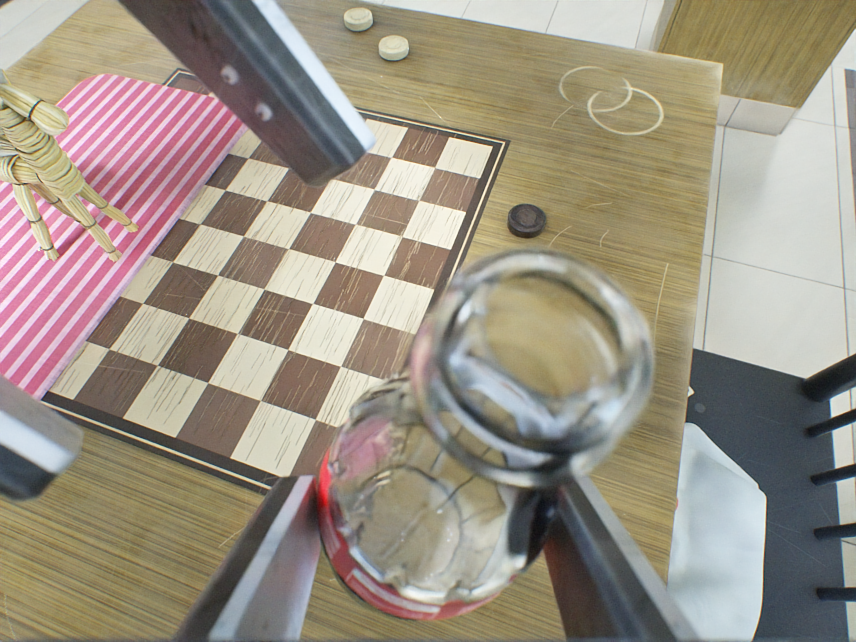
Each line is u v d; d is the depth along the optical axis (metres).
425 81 0.572
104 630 0.315
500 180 0.495
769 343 1.228
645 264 0.442
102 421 0.381
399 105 0.553
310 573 0.113
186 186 0.493
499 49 0.598
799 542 0.593
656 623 0.070
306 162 0.102
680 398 0.381
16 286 0.439
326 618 0.315
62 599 0.324
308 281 0.440
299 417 0.380
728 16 1.361
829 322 1.253
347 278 0.441
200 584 0.326
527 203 0.466
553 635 0.309
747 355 1.214
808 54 1.372
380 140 0.525
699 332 1.247
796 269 1.333
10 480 0.071
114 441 0.374
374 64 0.589
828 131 1.585
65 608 0.321
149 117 0.544
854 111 1.628
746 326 1.252
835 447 1.102
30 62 0.604
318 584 0.325
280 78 0.087
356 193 0.490
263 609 0.081
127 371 0.401
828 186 1.473
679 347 0.402
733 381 0.693
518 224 0.455
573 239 0.457
